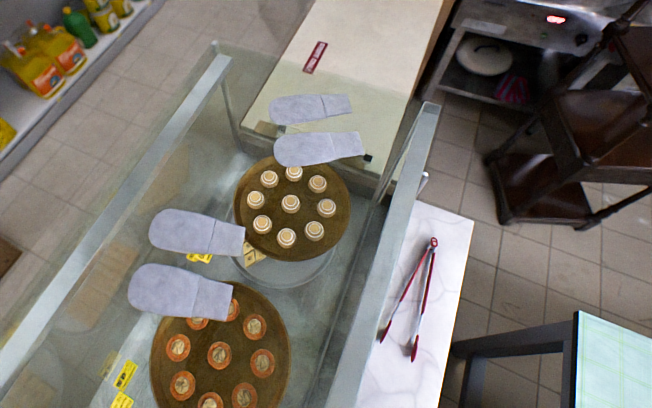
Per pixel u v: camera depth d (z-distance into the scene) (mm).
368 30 1310
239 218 794
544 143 1996
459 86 2007
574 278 1629
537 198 1532
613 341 820
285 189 828
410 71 1191
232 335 678
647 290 1579
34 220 2017
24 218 2029
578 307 1568
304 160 609
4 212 2060
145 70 2569
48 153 2255
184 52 2632
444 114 2154
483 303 1608
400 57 1228
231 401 624
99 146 2249
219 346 656
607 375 788
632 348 810
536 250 1706
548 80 1976
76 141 2286
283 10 2785
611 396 769
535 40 1570
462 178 1929
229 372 647
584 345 821
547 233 1742
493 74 1998
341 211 788
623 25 1160
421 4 1360
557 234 1736
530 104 1904
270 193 825
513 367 1476
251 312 696
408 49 1244
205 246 545
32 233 1976
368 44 1273
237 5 2866
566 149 1368
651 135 1316
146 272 532
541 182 1773
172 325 696
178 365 660
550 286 1620
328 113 659
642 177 1299
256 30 2691
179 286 518
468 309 1600
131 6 2636
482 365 1304
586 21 1425
